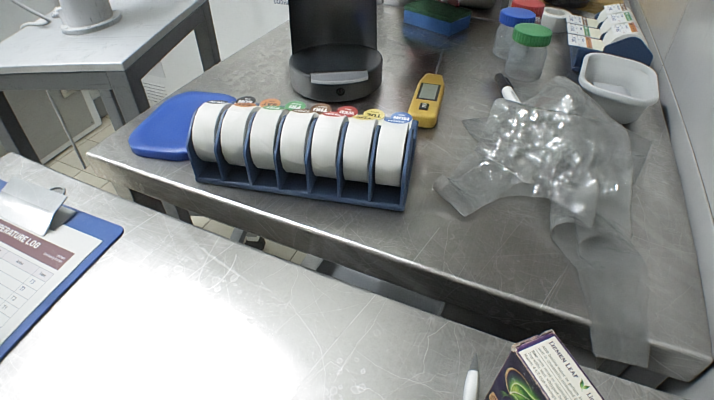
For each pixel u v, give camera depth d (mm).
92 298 318
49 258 342
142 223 380
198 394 263
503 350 285
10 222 375
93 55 686
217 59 1036
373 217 412
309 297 319
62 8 756
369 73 570
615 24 642
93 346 287
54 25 825
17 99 1713
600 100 521
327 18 616
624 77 591
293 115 413
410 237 392
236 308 312
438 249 380
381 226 403
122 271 338
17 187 391
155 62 761
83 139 2101
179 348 287
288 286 327
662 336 308
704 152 418
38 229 365
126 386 265
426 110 527
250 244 1499
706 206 386
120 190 544
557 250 378
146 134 509
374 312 309
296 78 583
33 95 1779
